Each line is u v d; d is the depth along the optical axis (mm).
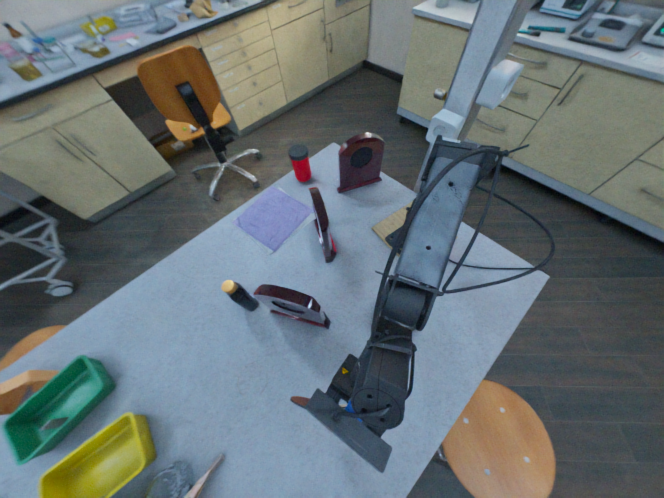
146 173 1889
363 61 2823
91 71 1356
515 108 1559
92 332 659
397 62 2551
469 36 462
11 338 1478
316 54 2289
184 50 1165
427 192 179
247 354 609
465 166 300
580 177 1545
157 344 633
